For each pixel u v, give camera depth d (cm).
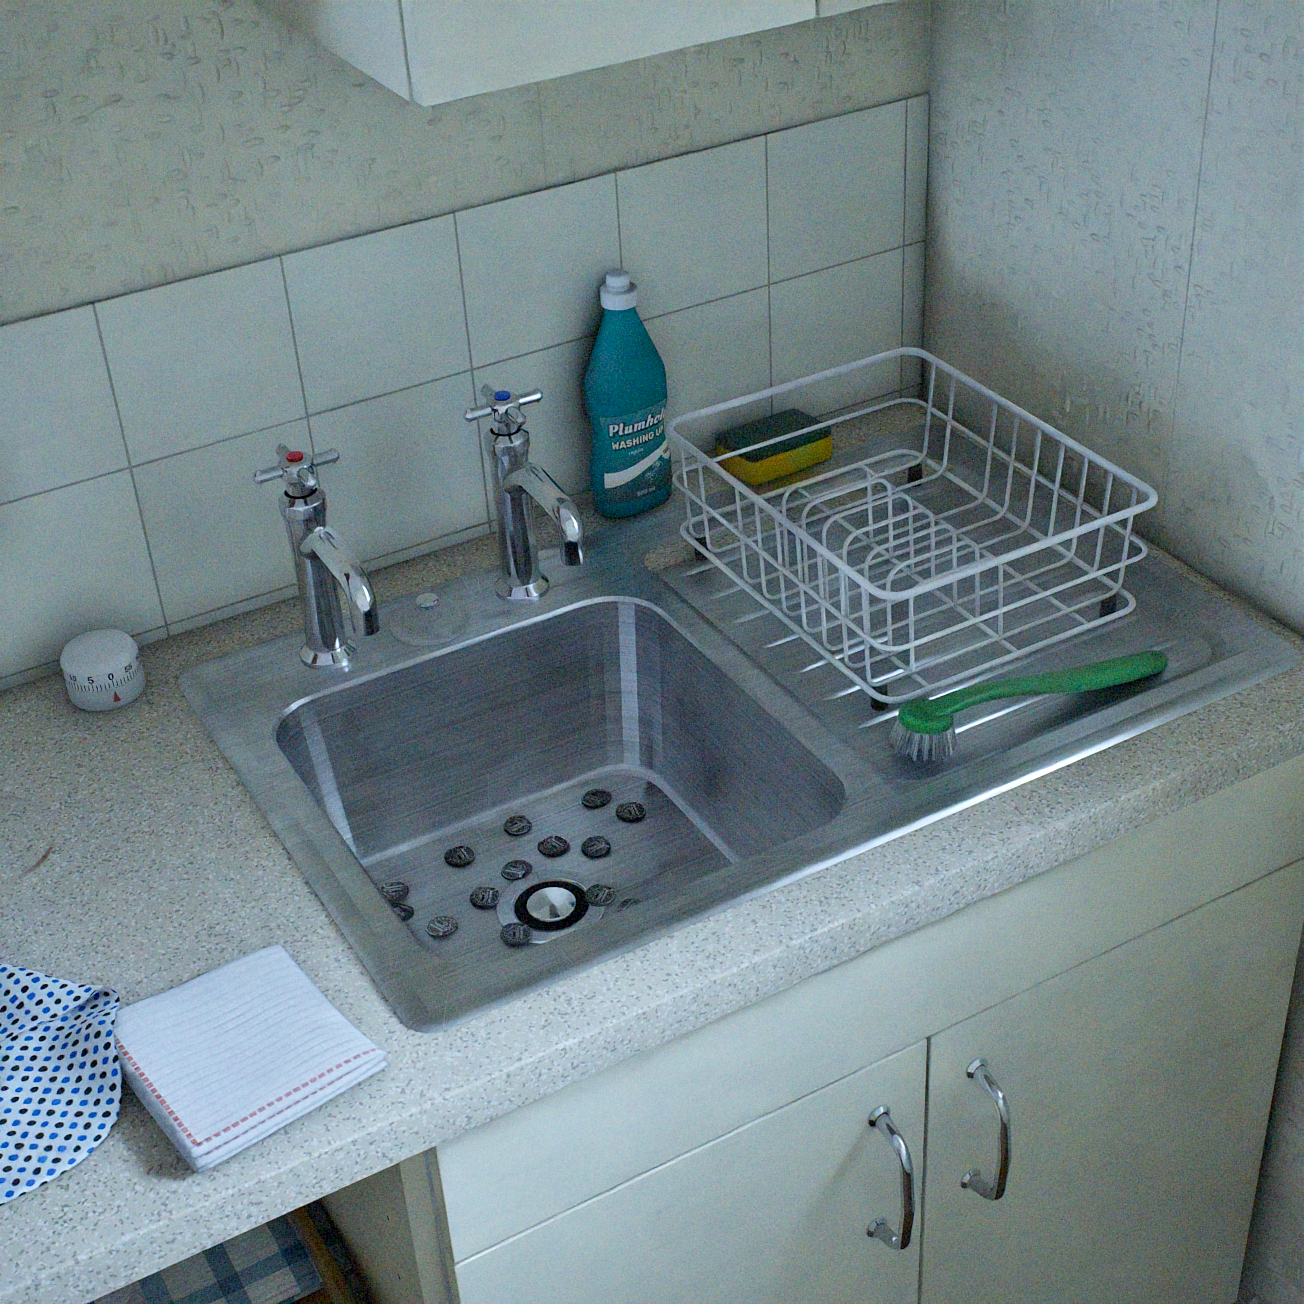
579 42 128.1
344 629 162.6
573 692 172.2
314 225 157.5
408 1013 128.3
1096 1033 161.5
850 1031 144.5
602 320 172.2
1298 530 157.3
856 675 154.4
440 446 172.6
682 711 168.3
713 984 130.4
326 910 137.7
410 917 161.5
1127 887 153.8
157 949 135.2
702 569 173.3
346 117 154.6
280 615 169.9
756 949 132.3
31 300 148.8
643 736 175.1
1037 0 164.5
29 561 158.1
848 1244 157.7
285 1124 120.7
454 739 167.9
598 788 175.3
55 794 150.3
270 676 161.8
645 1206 142.0
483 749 169.9
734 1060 139.3
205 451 161.4
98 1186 118.0
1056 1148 166.8
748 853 164.2
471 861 167.6
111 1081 123.9
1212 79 149.9
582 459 181.0
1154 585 166.5
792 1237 153.3
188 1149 118.2
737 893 136.4
